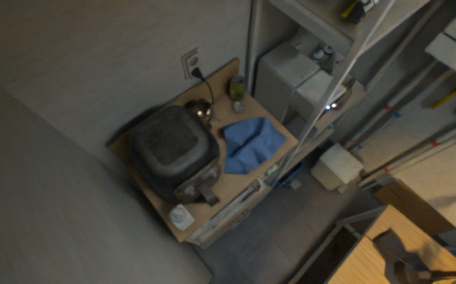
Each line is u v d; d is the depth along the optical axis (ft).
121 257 1.607
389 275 3.947
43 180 1.365
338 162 6.179
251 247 6.394
